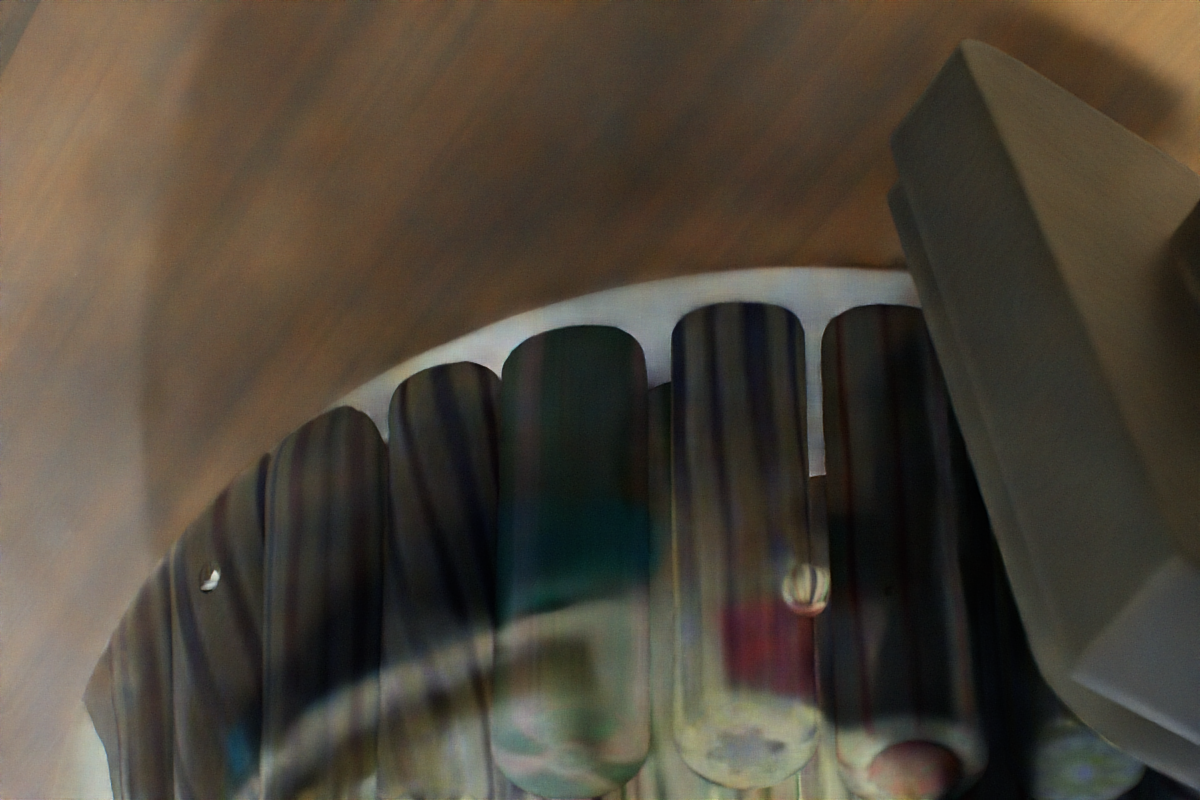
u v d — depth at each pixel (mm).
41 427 128
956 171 96
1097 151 102
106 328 123
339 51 111
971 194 94
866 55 111
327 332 123
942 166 98
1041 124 100
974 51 103
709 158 115
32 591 136
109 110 114
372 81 113
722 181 116
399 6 110
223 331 123
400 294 121
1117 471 76
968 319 90
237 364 124
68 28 111
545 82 112
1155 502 73
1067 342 82
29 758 146
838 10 109
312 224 118
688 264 119
